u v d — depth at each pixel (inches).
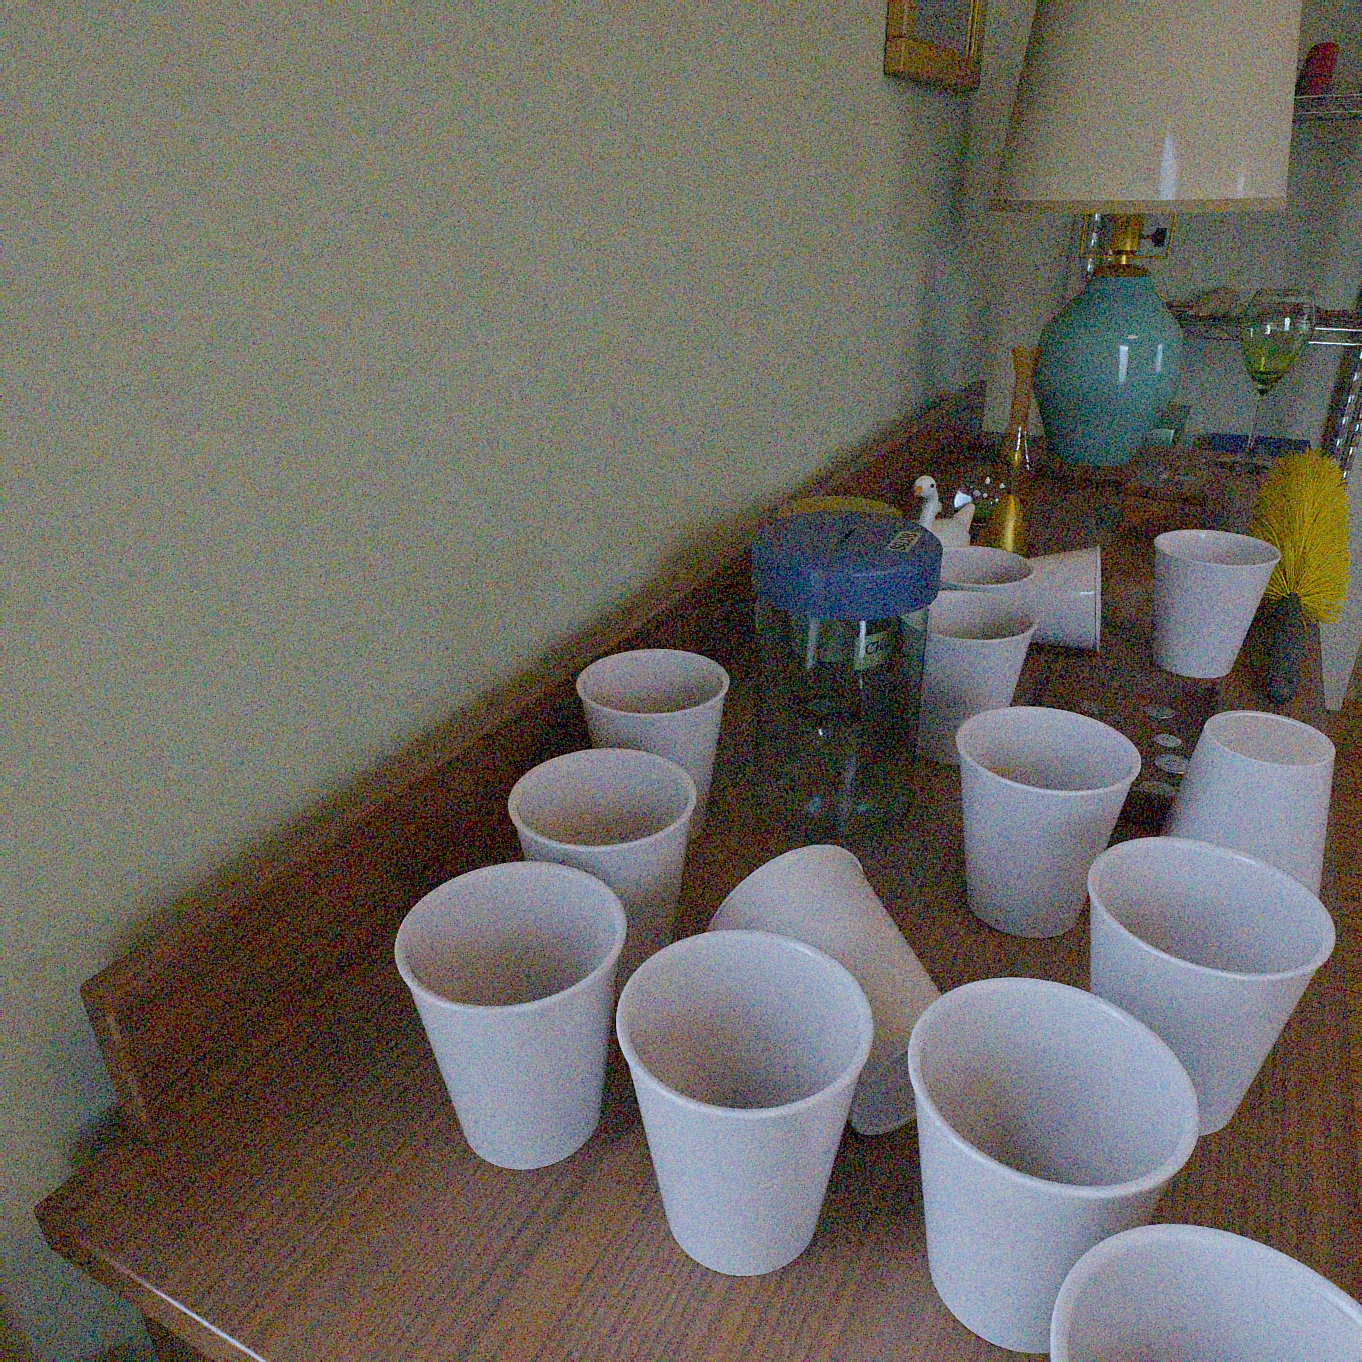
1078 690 31.33
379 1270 15.08
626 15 26.25
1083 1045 14.55
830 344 43.51
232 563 18.79
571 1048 15.34
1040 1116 15.20
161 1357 18.56
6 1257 17.42
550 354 26.15
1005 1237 12.57
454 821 22.50
